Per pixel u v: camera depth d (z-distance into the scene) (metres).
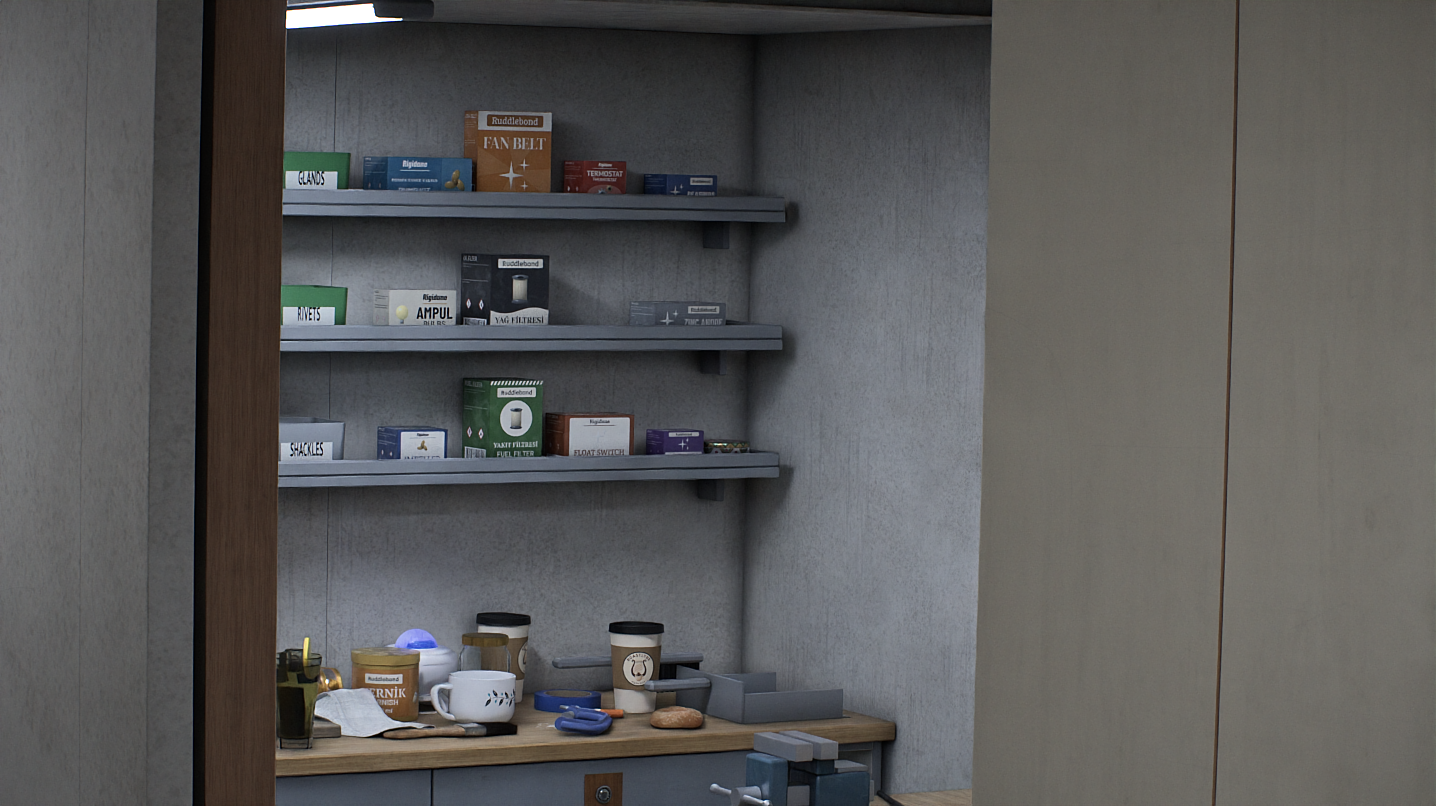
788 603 6.546
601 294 6.511
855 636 6.349
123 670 2.415
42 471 2.552
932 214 6.121
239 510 2.405
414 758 5.811
